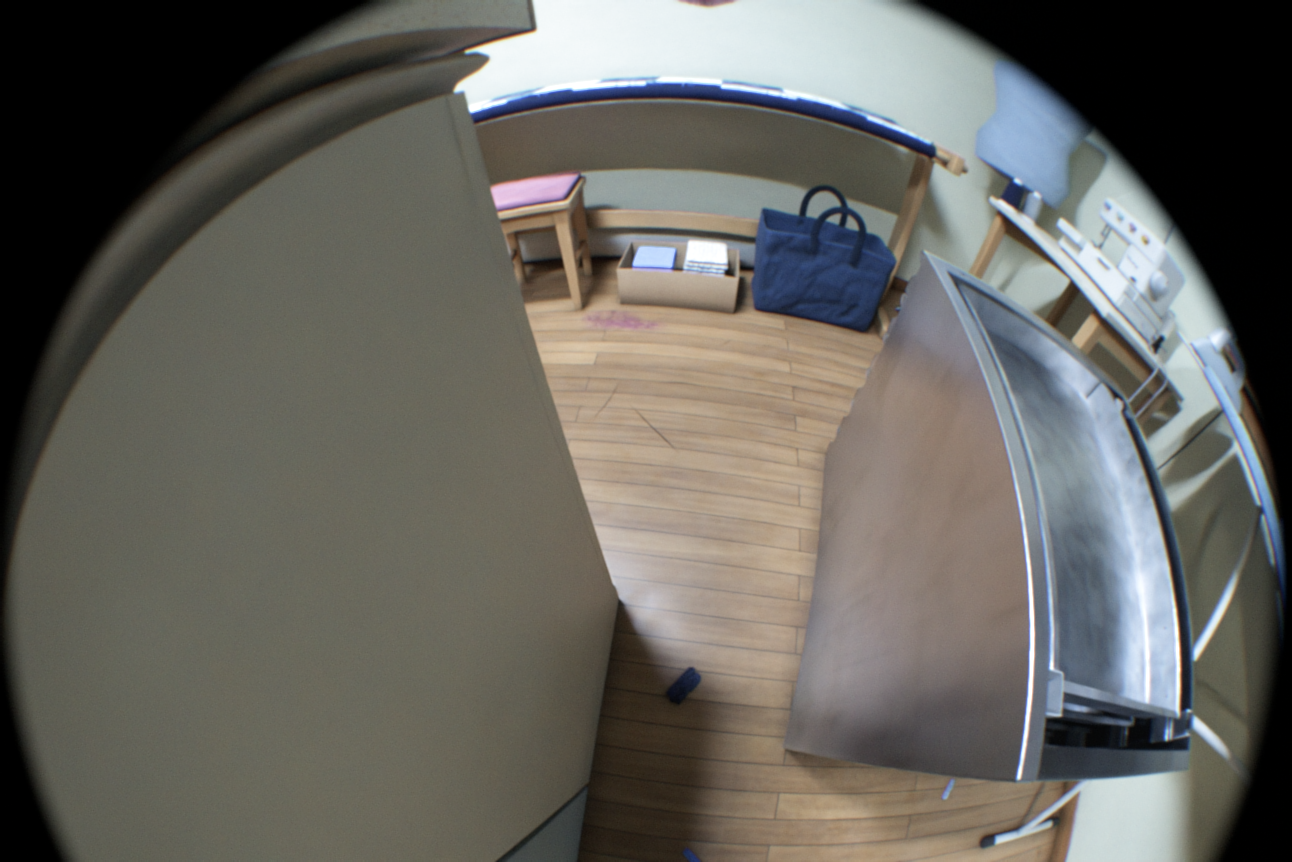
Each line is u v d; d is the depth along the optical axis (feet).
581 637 1.774
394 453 0.453
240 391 0.200
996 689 0.746
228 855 0.178
